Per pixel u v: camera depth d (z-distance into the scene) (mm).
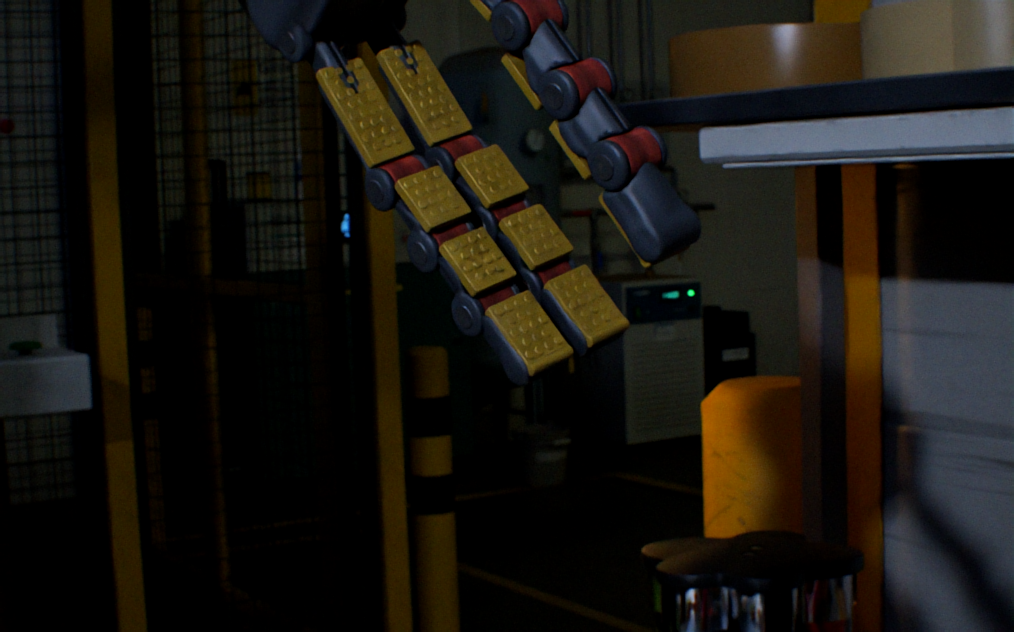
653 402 7554
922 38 974
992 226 1258
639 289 7472
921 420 1343
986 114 918
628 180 462
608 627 4560
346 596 3789
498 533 5878
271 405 6408
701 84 1162
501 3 472
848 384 1408
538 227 532
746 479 1607
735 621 937
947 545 1323
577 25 8081
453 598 3713
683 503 6289
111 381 3203
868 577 1402
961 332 1295
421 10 7612
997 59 946
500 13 472
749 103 1087
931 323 1323
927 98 947
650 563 994
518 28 469
